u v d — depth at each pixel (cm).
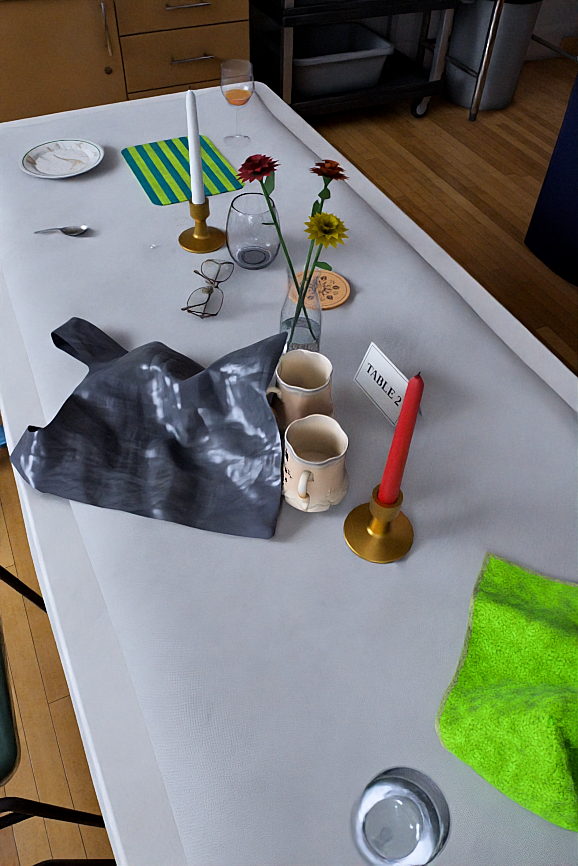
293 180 123.6
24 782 121.2
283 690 61.7
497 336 96.6
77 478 75.0
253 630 65.6
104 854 114.1
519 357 93.8
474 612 66.6
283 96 271.9
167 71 236.7
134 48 225.9
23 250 105.7
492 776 55.7
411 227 115.2
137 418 82.4
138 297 99.7
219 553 71.2
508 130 310.0
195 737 58.2
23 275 101.5
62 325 89.3
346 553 71.9
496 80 311.6
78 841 115.3
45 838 115.3
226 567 70.1
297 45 297.5
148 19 221.1
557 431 83.7
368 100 289.5
